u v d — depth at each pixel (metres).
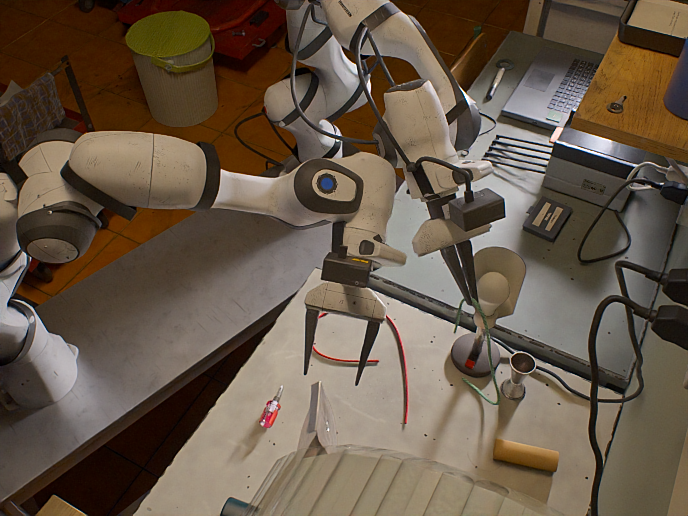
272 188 1.139
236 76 3.166
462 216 0.933
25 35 3.418
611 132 0.935
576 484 1.114
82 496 1.872
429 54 1.146
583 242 1.364
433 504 0.218
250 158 2.786
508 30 3.403
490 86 1.834
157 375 1.471
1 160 2.089
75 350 1.503
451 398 1.220
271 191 1.137
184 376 1.492
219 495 1.109
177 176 0.961
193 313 1.578
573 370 1.325
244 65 3.224
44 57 3.287
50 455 1.353
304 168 1.040
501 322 1.327
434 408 1.207
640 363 0.843
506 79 1.854
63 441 1.373
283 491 0.270
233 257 1.689
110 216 2.578
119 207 0.970
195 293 1.616
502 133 1.704
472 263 1.083
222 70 3.199
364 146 2.828
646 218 1.506
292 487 0.266
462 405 1.210
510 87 1.830
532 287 1.383
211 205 1.029
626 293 0.719
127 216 0.983
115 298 1.609
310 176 1.031
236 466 1.141
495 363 1.249
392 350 1.287
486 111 1.762
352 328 1.322
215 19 3.119
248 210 1.125
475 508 0.213
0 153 2.110
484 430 1.178
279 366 1.267
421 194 1.043
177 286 1.631
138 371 1.478
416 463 1.141
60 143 1.012
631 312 0.745
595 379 0.649
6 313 1.224
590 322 1.325
